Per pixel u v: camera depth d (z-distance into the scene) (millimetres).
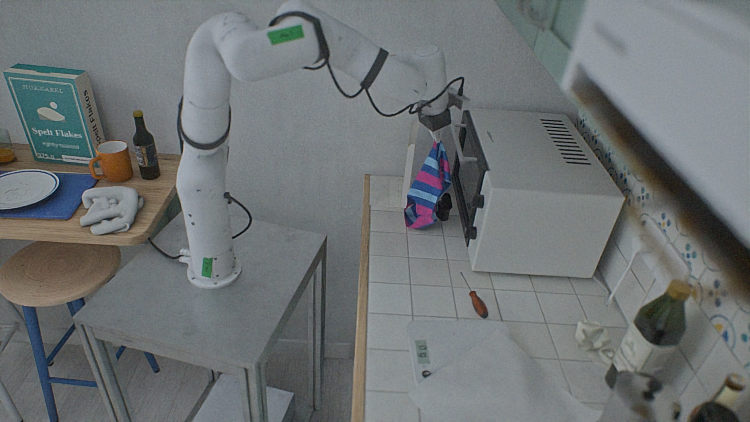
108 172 1421
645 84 357
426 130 1545
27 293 1442
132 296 1149
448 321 1102
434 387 961
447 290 1207
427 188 1317
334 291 1931
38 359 1646
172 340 1056
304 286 1270
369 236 1358
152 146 1421
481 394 960
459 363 1011
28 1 1346
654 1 355
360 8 1346
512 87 1465
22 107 1407
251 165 1621
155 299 1146
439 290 1205
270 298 1173
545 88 1466
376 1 1335
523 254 1212
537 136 1341
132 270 1217
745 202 259
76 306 1517
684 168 309
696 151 299
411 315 1134
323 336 1595
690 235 301
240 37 859
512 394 966
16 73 1350
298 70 1443
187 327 1087
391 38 1389
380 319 1117
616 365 985
